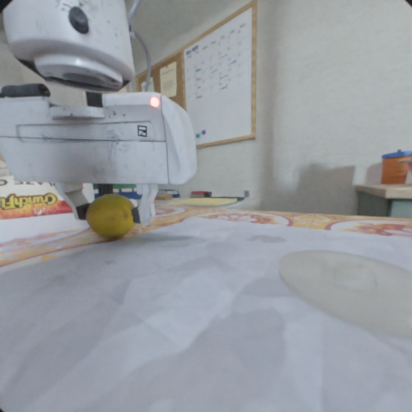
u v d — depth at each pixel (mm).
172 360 59
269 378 53
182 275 114
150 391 51
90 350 64
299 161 825
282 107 834
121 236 212
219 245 168
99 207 180
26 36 119
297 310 79
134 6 161
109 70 152
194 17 1025
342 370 55
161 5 1143
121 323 76
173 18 1105
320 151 774
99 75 158
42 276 120
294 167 840
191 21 1039
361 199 658
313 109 768
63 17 119
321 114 755
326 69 728
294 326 71
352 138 711
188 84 1092
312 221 254
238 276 110
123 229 191
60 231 248
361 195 663
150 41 1236
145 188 178
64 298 95
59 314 83
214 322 74
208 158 1101
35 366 60
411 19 588
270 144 886
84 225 265
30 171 184
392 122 647
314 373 54
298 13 757
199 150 1130
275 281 103
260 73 867
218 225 250
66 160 174
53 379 55
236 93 933
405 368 55
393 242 160
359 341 64
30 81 1603
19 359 62
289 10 773
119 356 61
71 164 174
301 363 57
